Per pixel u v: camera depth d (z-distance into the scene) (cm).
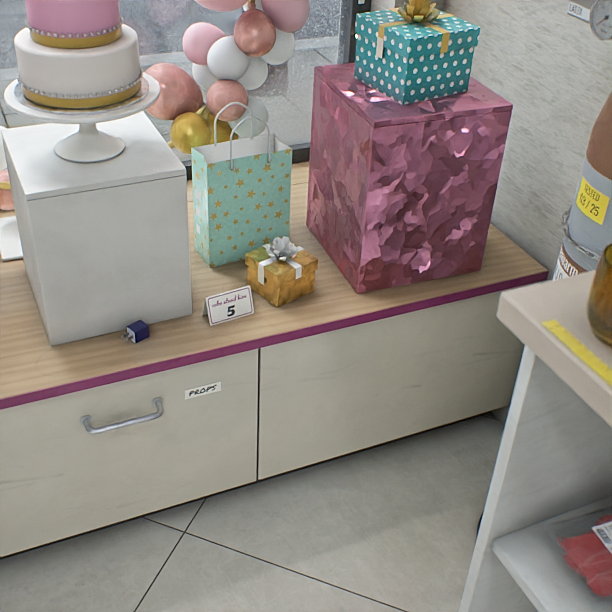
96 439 146.4
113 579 158.2
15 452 140.5
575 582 100.5
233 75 162.7
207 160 161.5
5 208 171.1
